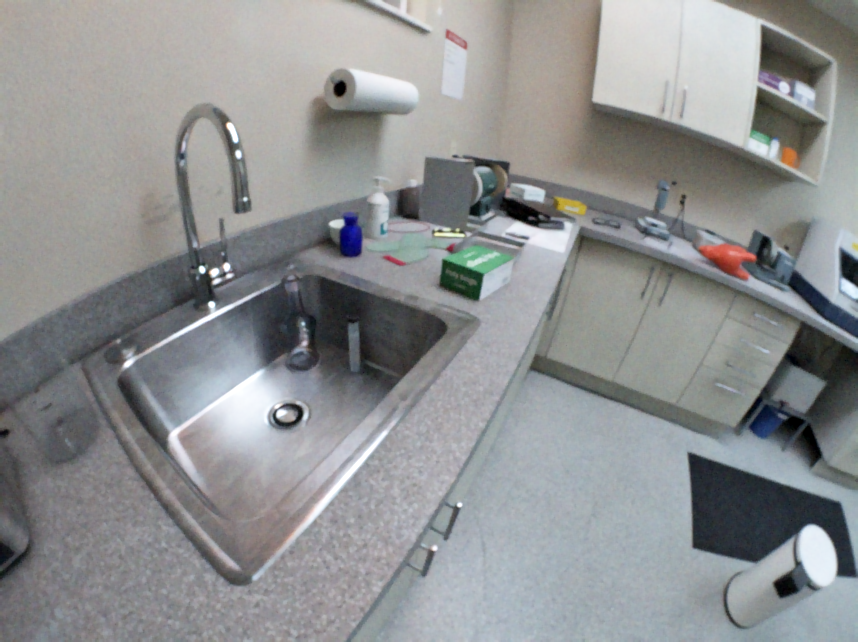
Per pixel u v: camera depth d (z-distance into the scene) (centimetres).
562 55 144.9
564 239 111.1
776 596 46.9
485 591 90.1
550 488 125.7
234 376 62.7
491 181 113.8
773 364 108.0
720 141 107.4
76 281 38.4
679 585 81.1
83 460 26.6
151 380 46.3
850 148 65.7
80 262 38.2
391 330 67.3
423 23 85.6
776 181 109.2
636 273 134.2
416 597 88.1
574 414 162.8
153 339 47.4
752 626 53.7
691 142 131.1
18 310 29.5
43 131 24.6
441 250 89.5
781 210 113.7
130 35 28.8
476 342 54.1
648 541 100.2
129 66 31.8
